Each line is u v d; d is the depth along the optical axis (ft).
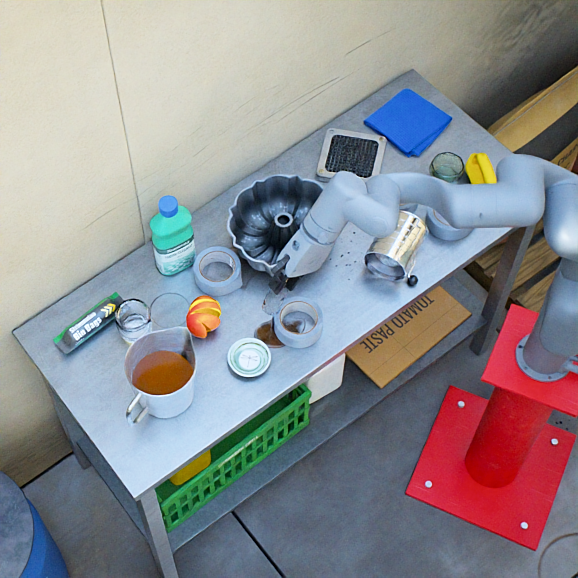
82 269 8.534
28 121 6.880
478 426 9.665
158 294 8.489
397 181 7.024
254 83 8.102
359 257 8.429
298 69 8.325
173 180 8.395
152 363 7.940
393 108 9.062
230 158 8.666
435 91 9.146
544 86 11.398
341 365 9.636
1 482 8.698
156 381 7.862
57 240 8.035
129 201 8.237
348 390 10.082
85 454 10.094
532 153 9.933
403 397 10.740
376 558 9.979
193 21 7.148
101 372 8.208
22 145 7.014
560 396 8.129
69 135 7.229
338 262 8.430
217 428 7.860
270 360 8.080
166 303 8.439
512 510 10.003
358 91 9.122
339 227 6.989
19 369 9.071
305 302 8.120
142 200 8.336
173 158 8.175
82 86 6.949
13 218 7.518
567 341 7.256
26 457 10.358
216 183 8.814
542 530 9.878
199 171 8.527
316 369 8.022
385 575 9.892
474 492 10.132
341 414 9.972
